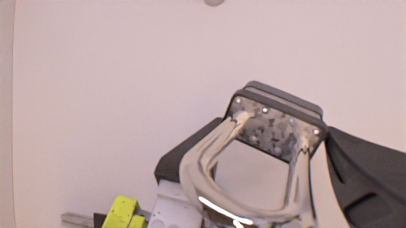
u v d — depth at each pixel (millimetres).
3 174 536
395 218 85
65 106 454
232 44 275
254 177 250
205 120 288
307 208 58
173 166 117
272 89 141
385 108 195
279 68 241
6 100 568
